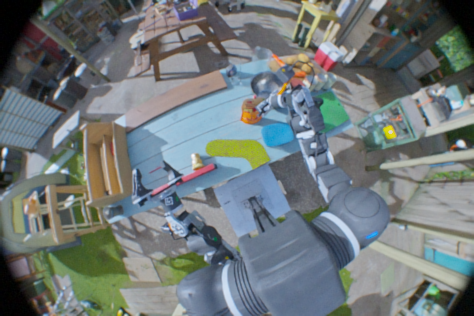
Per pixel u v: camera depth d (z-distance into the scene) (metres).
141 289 1.073
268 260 0.134
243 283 0.132
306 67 0.635
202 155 0.607
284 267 0.110
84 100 1.531
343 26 1.155
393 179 1.361
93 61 1.735
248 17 1.852
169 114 0.641
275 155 0.612
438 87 0.771
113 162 0.581
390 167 0.991
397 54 1.189
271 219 0.329
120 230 1.207
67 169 1.299
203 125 0.631
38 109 0.923
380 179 1.359
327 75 0.580
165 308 1.038
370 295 1.050
